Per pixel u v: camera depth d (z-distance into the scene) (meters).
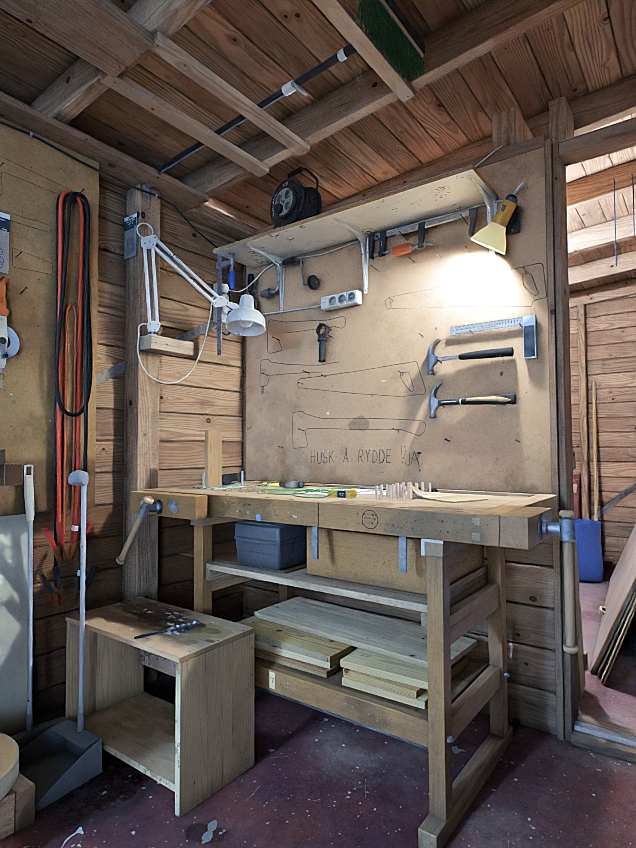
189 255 2.426
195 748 1.433
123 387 2.131
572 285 4.265
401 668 1.520
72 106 1.716
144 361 2.100
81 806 1.430
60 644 1.898
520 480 1.847
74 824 1.362
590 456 4.363
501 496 1.696
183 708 1.404
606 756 1.651
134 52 1.472
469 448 1.959
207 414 2.499
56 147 1.810
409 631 1.763
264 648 1.762
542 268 1.824
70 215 1.810
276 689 1.646
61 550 1.768
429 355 2.034
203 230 2.509
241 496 1.732
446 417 2.016
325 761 1.630
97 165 1.944
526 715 1.825
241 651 1.583
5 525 1.745
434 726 1.324
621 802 1.438
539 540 1.265
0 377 1.656
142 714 1.776
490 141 2.215
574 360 4.456
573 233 3.230
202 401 2.464
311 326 2.416
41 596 1.849
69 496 1.825
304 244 2.339
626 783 1.519
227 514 1.759
